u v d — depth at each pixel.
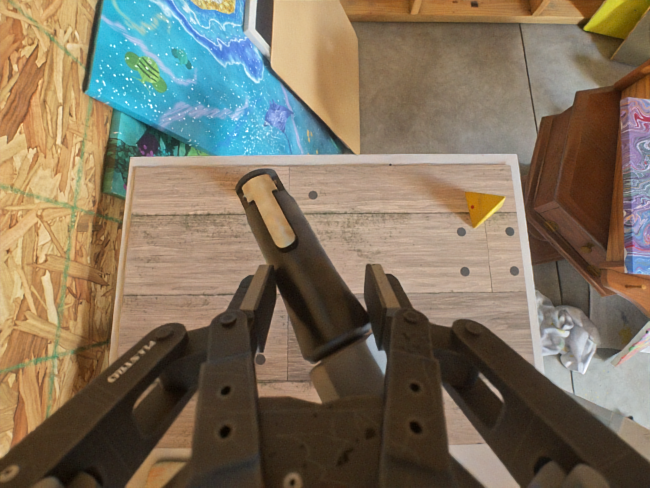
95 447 0.055
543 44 1.302
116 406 0.059
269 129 0.709
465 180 0.366
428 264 0.348
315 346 0.108
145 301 0.340
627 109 0.562
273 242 0.130
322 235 0.354
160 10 0.450
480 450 0.316
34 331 0.293
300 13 0.837
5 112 0.267
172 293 0.341
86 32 0.361
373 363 0.102
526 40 1.305
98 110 0.382
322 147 1.002
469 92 1.258
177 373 0.078
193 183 0.364
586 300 1.109
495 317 0.338
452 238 0.354
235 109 0.598
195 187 0.364
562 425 0.054
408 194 0.363
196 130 0.500
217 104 0.551
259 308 0.095
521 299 0.341
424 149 1.212
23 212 0.284
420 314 0.088
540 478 0.052
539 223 0.773
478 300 0.341
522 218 0.360
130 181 0.367
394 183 0.365
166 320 0.336
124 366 0.068
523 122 1.235
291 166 0.371
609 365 1.068
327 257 0.133
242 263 0.348
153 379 0.068
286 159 0.373
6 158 0.268
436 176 0.367
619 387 1.055
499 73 1.275
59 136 0.324
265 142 0.689
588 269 0.745
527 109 1.245
